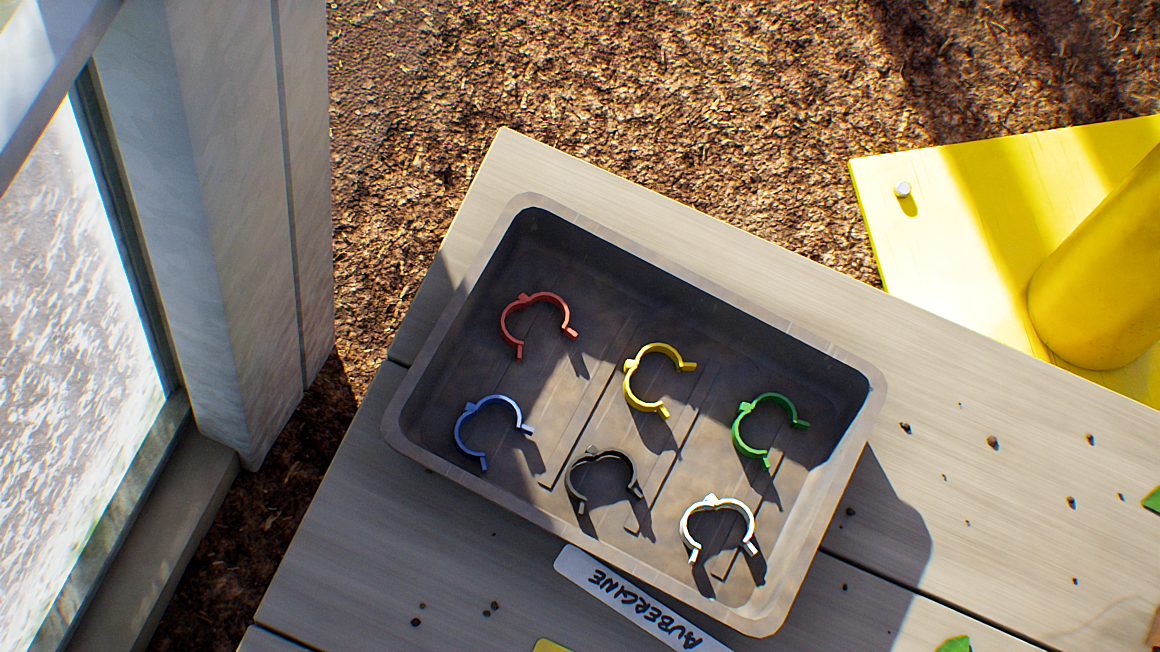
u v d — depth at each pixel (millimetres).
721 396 1019
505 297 1026
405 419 972
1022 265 1941
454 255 1034
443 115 1939
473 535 972
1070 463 1032
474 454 976
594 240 1016
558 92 1968
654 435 1005
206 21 952
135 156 1078
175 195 1110
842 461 978
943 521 1009
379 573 958
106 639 1560
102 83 1000
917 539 1003
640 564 942
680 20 2024
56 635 1533
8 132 827
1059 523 1017
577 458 983
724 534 988
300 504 1686
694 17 2028
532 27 1996
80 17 855
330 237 1551
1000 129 2023
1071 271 1805
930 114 2018
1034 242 1954
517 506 945
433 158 1918
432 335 976
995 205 1965
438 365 990
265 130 1173
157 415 1617
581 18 2010
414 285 1860
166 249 1210
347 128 1928
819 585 986
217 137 1069
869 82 2022
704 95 1989
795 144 1980
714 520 990
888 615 984
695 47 2014
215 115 1045
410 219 1889
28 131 843
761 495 998
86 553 1563
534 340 1018
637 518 984
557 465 990
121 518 1578
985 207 1963
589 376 1014
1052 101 2045
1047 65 2062
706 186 1948
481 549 970
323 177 1415
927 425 1030
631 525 982
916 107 2018
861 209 1951
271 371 1551
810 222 1945
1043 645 990
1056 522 1017
